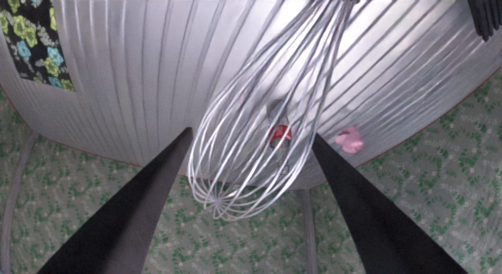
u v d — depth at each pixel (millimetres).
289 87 382
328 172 76
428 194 459
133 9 203
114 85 336
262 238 846
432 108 430
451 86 340
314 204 1027
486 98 279
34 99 294
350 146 609
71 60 243
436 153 466
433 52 262
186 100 402
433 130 491
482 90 294
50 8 123
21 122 341
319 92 395
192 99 417
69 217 442
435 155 468
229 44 300
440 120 466
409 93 382
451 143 412
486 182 253
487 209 222
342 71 340
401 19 222
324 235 879
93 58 259
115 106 394
